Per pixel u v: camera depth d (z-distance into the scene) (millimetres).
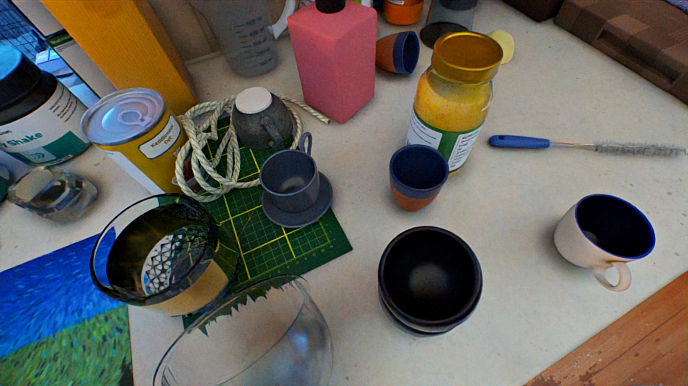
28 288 306
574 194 347
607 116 411
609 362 1030
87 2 291
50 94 354
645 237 260
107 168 389
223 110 434
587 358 1038
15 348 276
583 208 294
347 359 264
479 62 245
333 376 257
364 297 292
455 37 265
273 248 319
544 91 442
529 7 539
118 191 369
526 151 383
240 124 365
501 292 291
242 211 345
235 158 380
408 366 260
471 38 264
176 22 455
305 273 306
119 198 363
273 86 467
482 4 580
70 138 382
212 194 359
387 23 554
